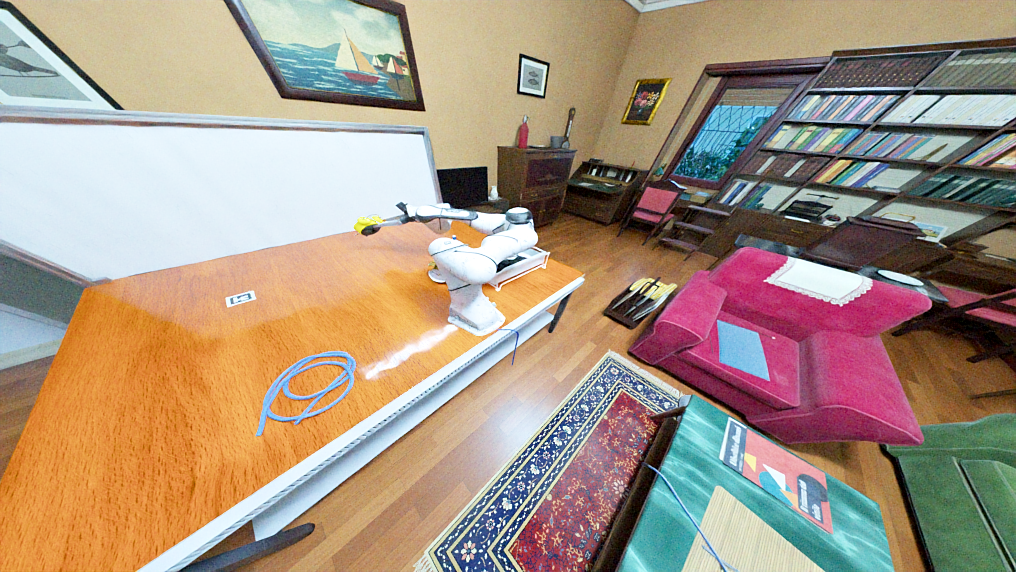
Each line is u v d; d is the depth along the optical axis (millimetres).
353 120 1492
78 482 424
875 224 1144
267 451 481
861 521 670
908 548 887
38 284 1373
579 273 1157
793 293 1256
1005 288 1929
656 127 2877
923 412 1362
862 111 1799
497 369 1408
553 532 856
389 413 560
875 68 1676
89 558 356
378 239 1317
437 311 862
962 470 916
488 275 583
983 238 1873
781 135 2129
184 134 798
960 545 792
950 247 1865
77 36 845
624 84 2852
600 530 868
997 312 1601
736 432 844
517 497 929
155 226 878
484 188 2253
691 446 803
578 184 3212
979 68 1461
